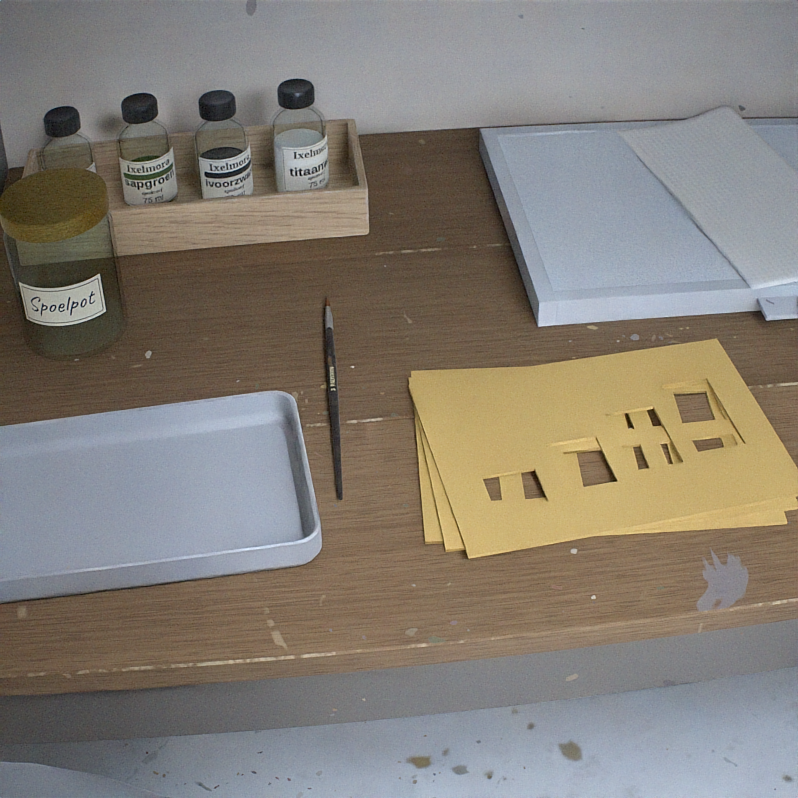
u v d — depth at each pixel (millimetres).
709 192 989
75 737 725
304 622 707
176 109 1107
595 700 980
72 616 711
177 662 687
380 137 1098
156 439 815
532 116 1149
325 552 746
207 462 799
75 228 818
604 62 1121
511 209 973
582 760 939
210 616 711
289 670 696
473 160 1067
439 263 957
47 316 854
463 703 739
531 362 870
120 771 936
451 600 718
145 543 749
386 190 1034
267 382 859
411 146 1086
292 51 1085
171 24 1055
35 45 1050
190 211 955
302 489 778
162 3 1041
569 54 1113
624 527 748
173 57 1075
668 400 830
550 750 947
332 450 810
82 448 810
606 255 931
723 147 1037
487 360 872
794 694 975
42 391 857
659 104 1153
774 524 753
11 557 740
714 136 1050
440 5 1071
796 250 929
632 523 750
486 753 947
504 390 840
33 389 859
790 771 921
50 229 811
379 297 927
